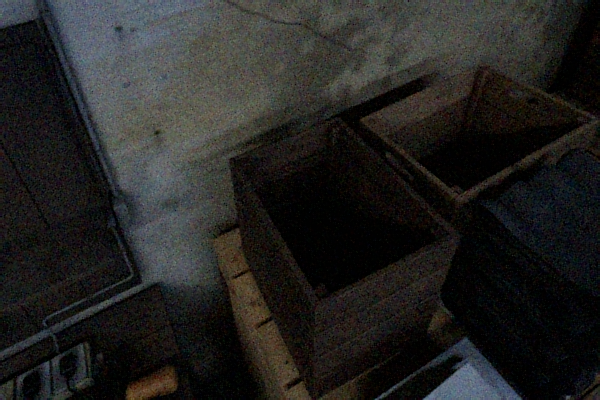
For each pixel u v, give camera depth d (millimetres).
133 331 1137
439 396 701
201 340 1544
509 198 777
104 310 1220
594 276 656
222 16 900
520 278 756
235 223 1281
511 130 1139
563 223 722
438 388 710
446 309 963
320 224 1181
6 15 717
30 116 784
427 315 851
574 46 1659
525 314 811
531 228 732
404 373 874
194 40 899
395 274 687
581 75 1597
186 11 858
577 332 669
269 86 1059
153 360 1071
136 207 1072
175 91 943
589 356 653
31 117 786
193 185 1120
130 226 1018
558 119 1011
